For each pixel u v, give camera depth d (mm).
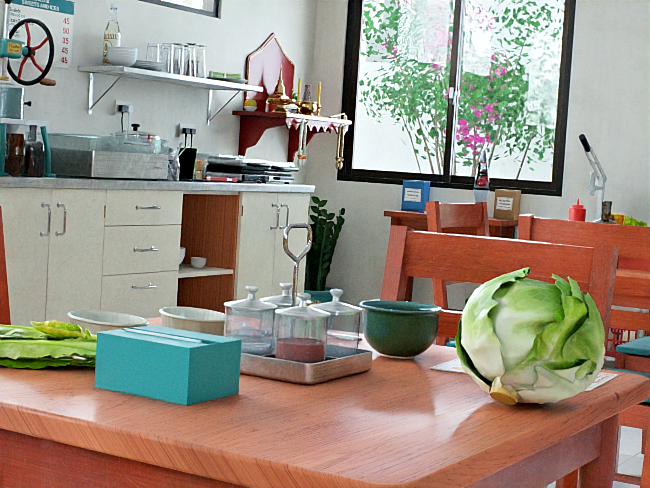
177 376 1241
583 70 6306
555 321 1303
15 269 4399
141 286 5029
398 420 1229
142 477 1159
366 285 7007
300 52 7027
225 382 1291
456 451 1109
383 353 1621
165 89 5993
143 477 1158
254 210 5699
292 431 1149
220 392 1285
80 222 4676
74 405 1201
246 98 6573
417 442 1136
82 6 5432
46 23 5240
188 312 1782
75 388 1286
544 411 1322
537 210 6456
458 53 6720
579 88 6320
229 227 5635
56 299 4598
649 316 3077
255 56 6612
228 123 6476
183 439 1089
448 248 2107
